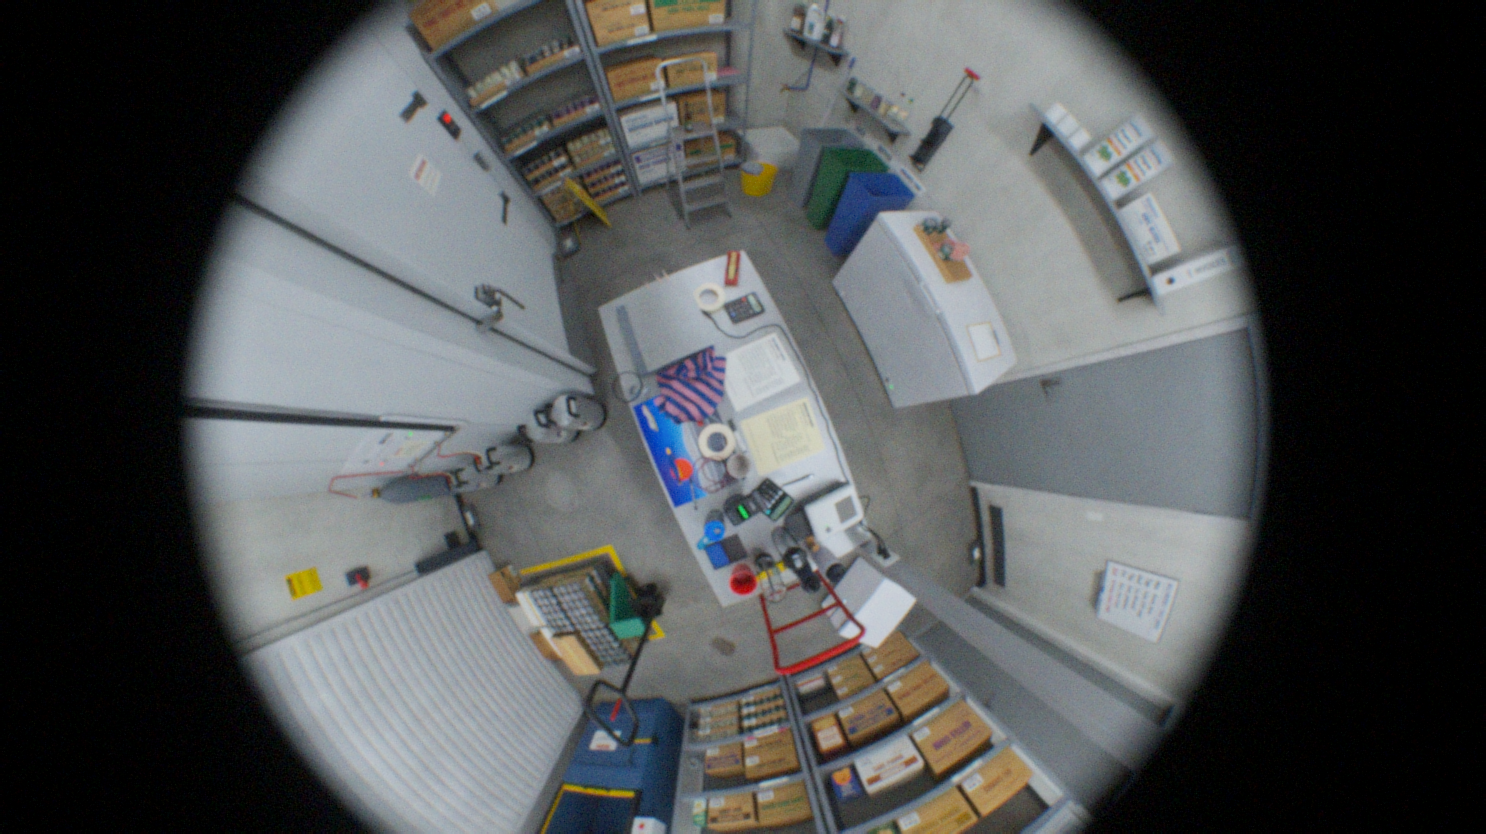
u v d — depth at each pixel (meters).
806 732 0.990
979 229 0.896
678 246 1.891
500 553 1.694
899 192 1.254
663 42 0.694
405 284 0.372
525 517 1.727
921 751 0.536
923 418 1.822
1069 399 0.730
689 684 1.638
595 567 1.578
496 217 0.791
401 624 0.620
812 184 1.624
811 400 0.947
